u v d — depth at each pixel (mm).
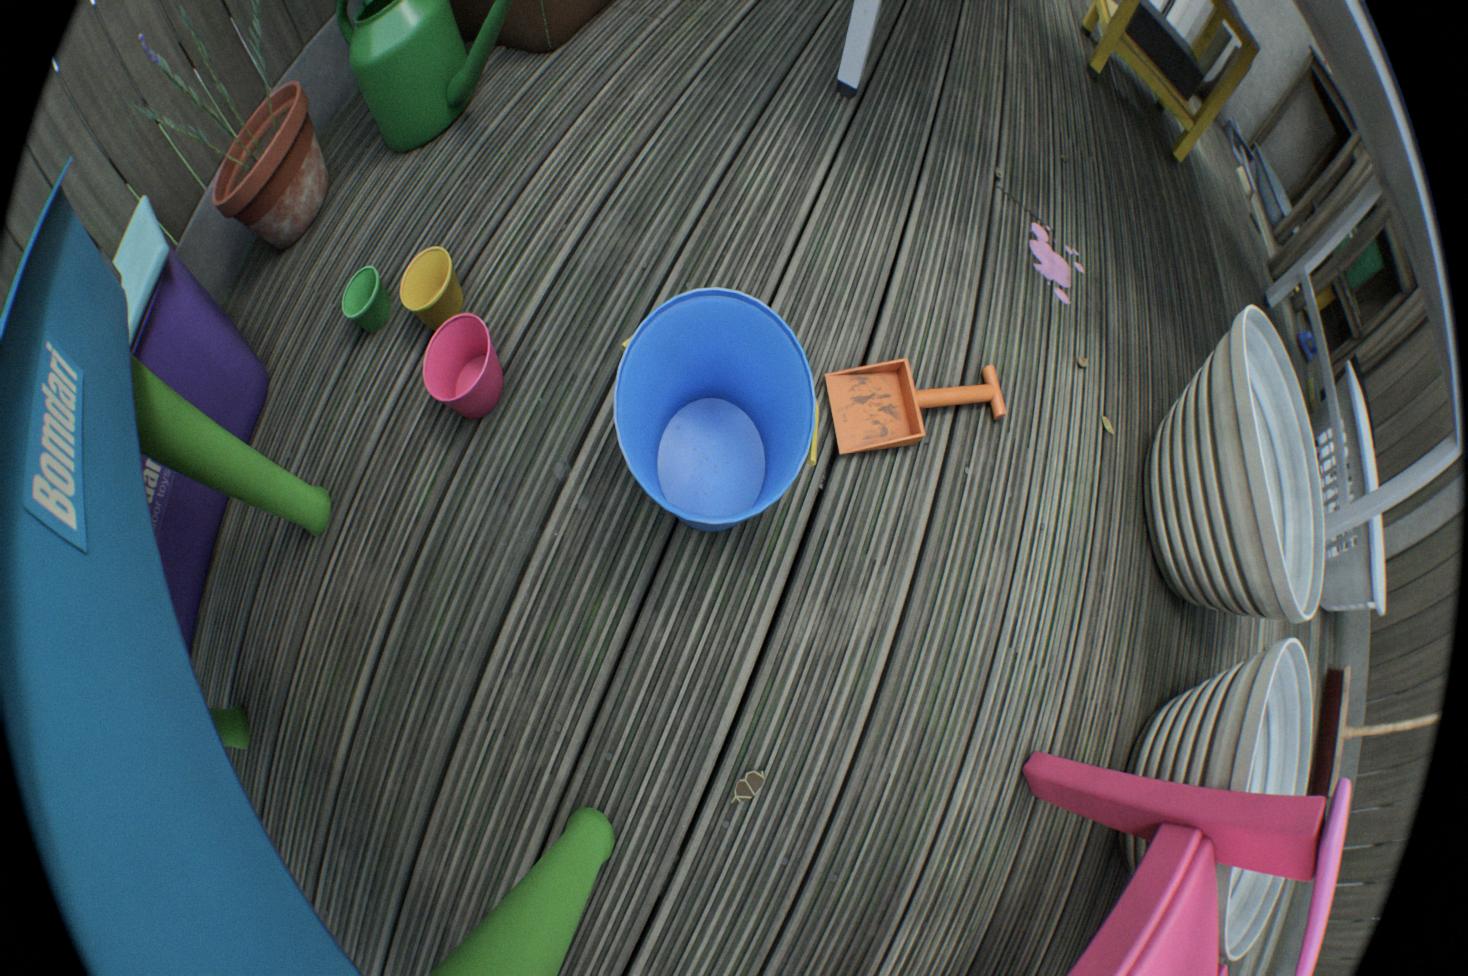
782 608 460
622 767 412
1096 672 447
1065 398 531
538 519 463
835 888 390
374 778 385
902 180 595
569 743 414
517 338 511
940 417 513
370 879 353
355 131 607
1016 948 366
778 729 430
